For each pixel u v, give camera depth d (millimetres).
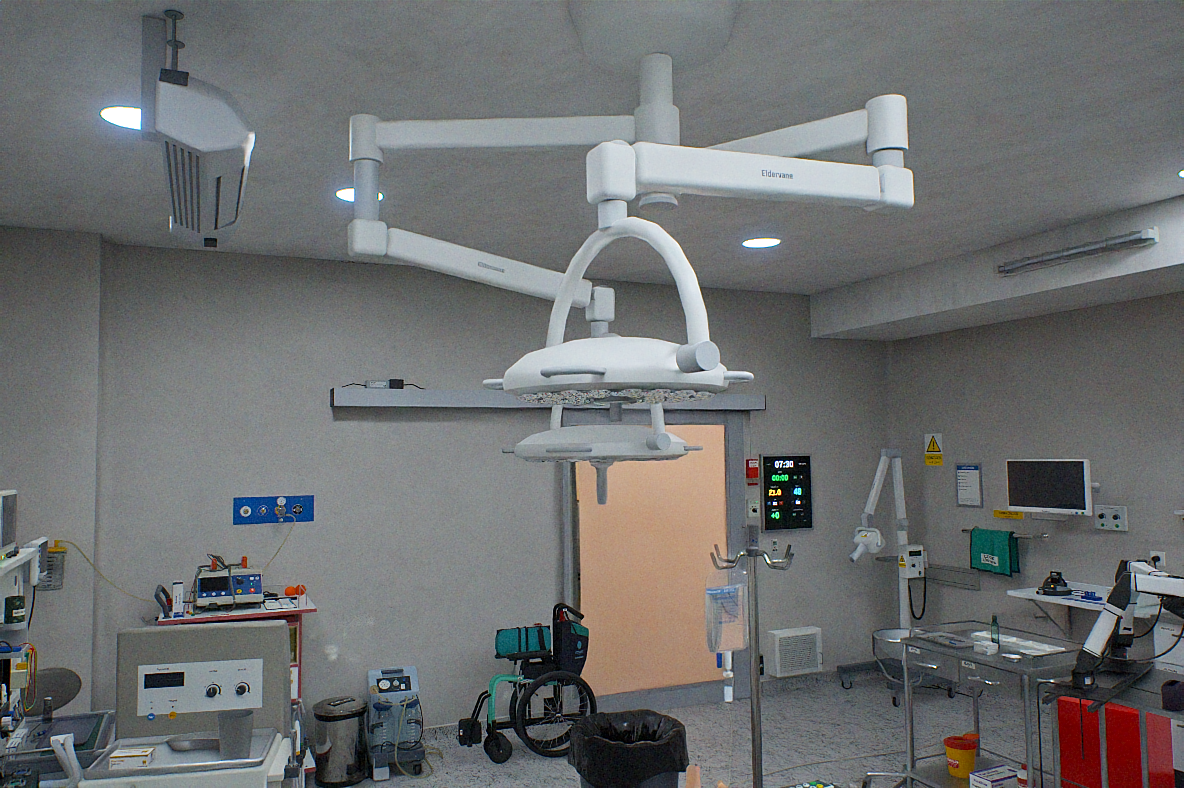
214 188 2530
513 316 5982
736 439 6550
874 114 2002
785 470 6761
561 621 5382
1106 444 5537
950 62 2817
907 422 7102
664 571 6265
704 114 3224
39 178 3850
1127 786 4063
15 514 3307
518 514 5906
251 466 5253
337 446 5460
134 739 2632
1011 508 5714
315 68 2797
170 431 5089
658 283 6441
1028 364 6068
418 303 5723
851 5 2447
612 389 1466
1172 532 5154
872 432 7169
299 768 2519
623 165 1628
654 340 1542
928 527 6883
